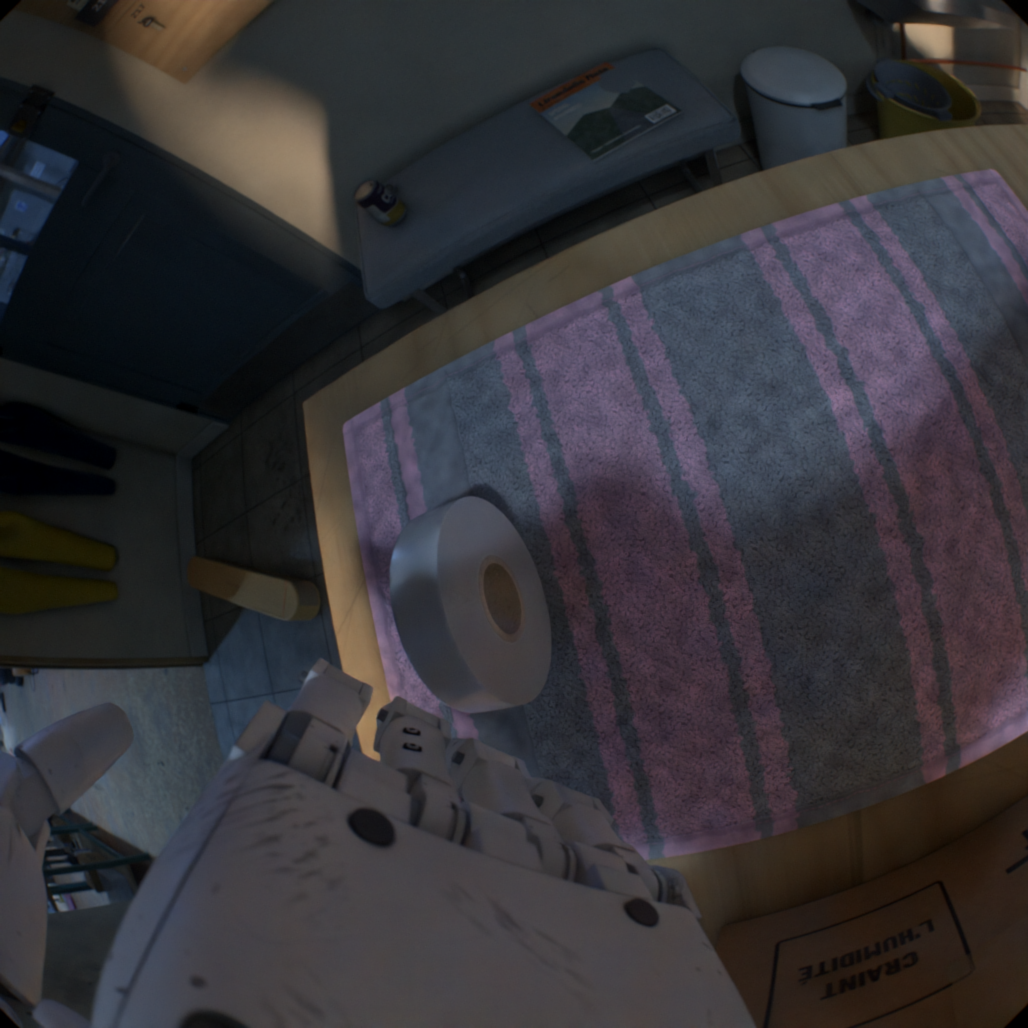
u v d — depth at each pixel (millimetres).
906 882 119
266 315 1429
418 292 1091
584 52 804
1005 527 134
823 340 178
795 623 173
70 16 239
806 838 157
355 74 754
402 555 166
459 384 254
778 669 173
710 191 210
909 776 139
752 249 195
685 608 193
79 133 555
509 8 666
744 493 188
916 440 157
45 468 1290
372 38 675
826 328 178
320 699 87
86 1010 326
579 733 205
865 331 170
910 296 160
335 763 65
